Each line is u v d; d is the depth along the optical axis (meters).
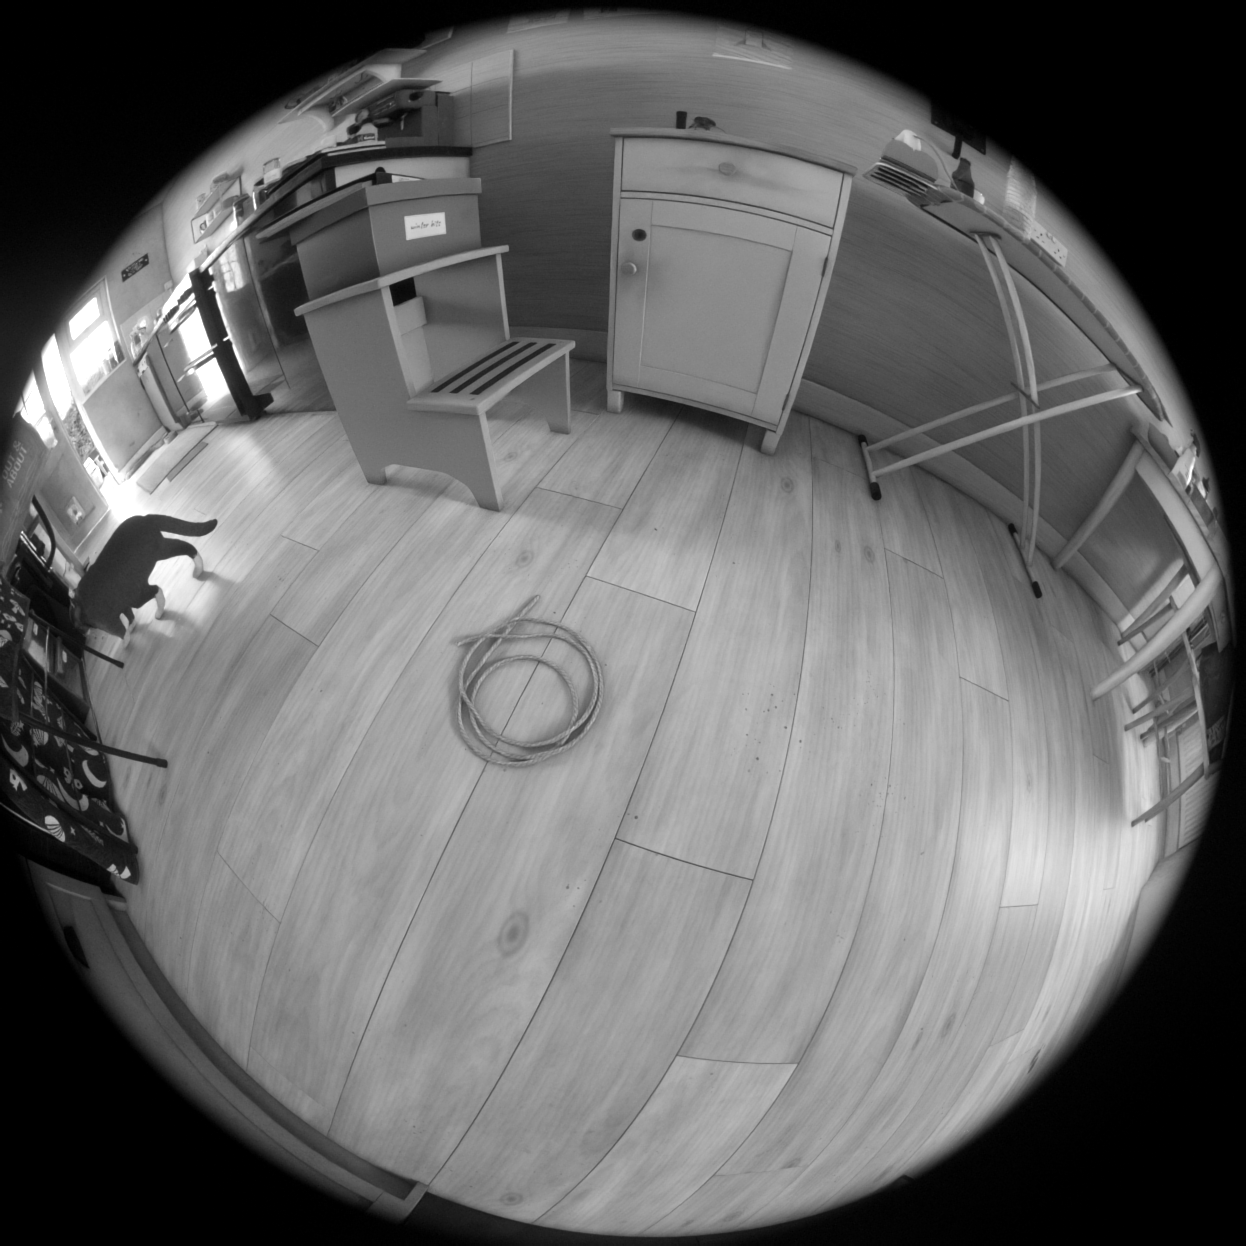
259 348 0.751
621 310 0.683
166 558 0.560
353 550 0.679
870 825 0.439
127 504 0.993
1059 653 0.598
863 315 0.683
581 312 1.018
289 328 0.677
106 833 0.204
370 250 0.311
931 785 0.461
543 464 0.812
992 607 0.662
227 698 0.499
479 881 0.406
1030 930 0.258
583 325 1.060
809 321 0.549
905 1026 0.242
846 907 0.379
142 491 1.025
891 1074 0.185
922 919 0.347
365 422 0.620
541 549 0.678
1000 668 0.573
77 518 0.765
